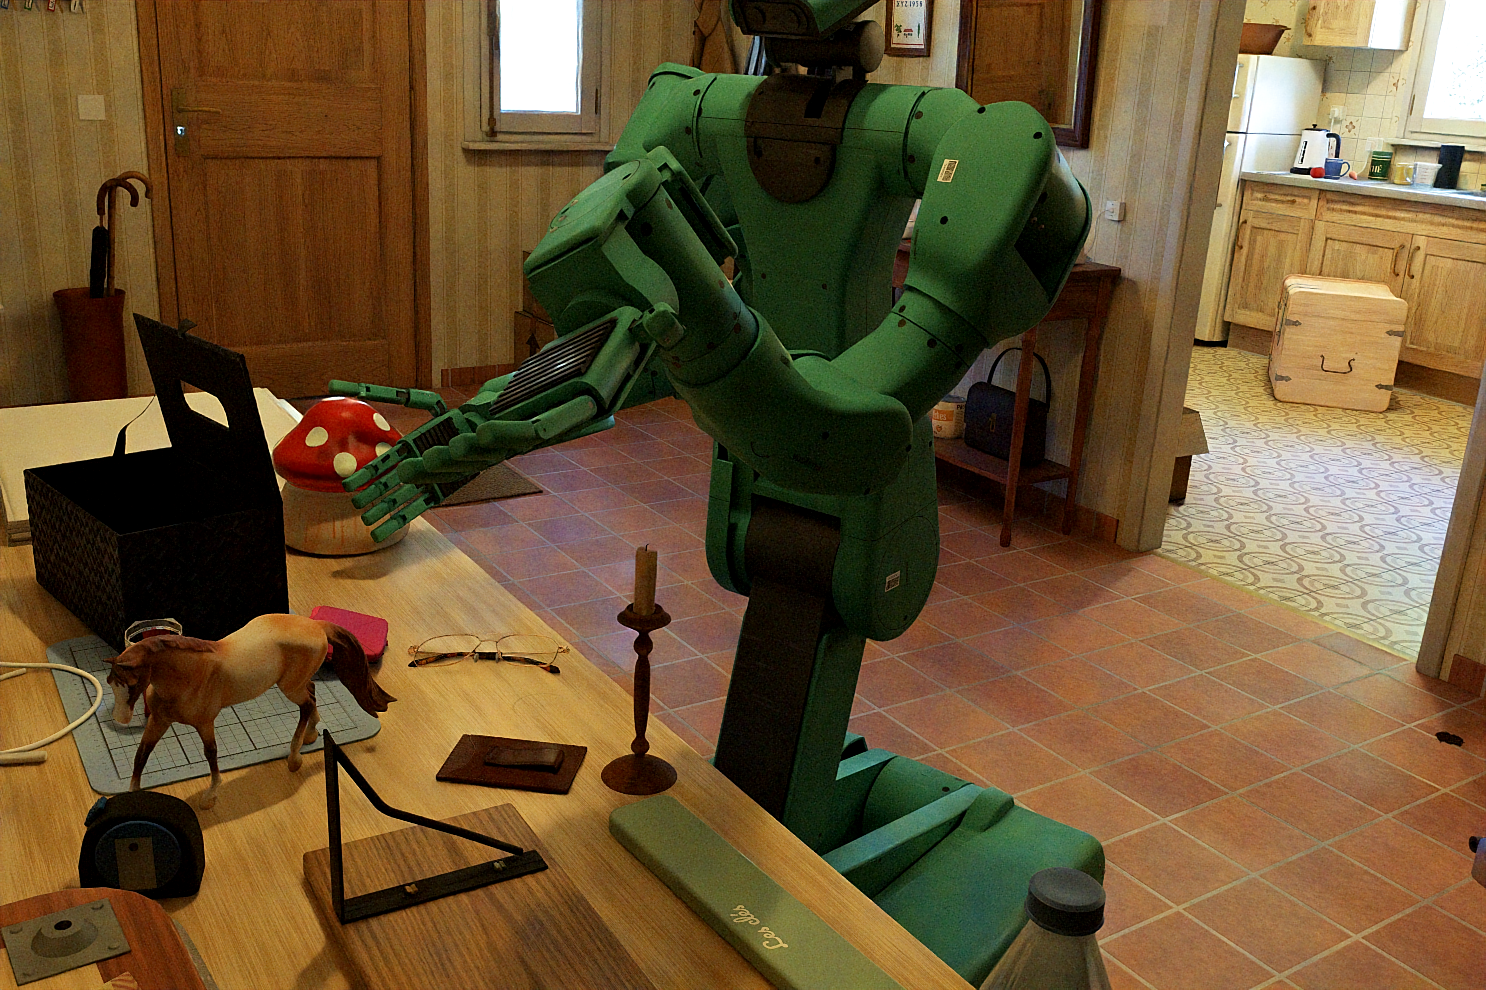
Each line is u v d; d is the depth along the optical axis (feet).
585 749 3.529
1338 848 7.951
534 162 17.255
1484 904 7.466
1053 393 13.396
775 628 4.806
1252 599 11.735
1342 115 22.092
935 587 11.632
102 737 3.465
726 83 4.382
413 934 2.689
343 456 4.674
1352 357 18.669
